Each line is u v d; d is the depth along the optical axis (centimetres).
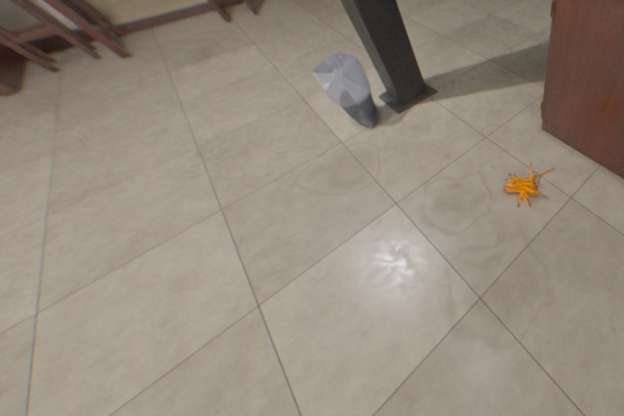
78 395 76.7
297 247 103.4
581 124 117.8
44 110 162.0
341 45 205.8
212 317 88.7
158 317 89.0
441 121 147.9
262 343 83.7
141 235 108.1
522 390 75.3
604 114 105.0
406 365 79.4
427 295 91.5
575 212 110.4
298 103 160.9
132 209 116.0
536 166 126.2
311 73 181.7
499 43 202.4
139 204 117.6
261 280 95.9
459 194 117.2
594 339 82.5
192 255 102.3
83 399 76.1
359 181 122.9
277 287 94.3
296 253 101.9
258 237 106.4
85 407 75.0
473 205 113.6
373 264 98.6
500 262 98.1
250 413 73.5
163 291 94.2
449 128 144.1
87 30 182.5
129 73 186.7
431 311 88.4
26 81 183.1
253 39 215.4
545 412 72.3
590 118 111.7
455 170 125.8
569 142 132.0
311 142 139.7
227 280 96.1
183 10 241.6
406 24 226.9
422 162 129.3
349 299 91.3
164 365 80.7
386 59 131.8
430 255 100.3
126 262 101.2
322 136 142.3
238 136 143.8
